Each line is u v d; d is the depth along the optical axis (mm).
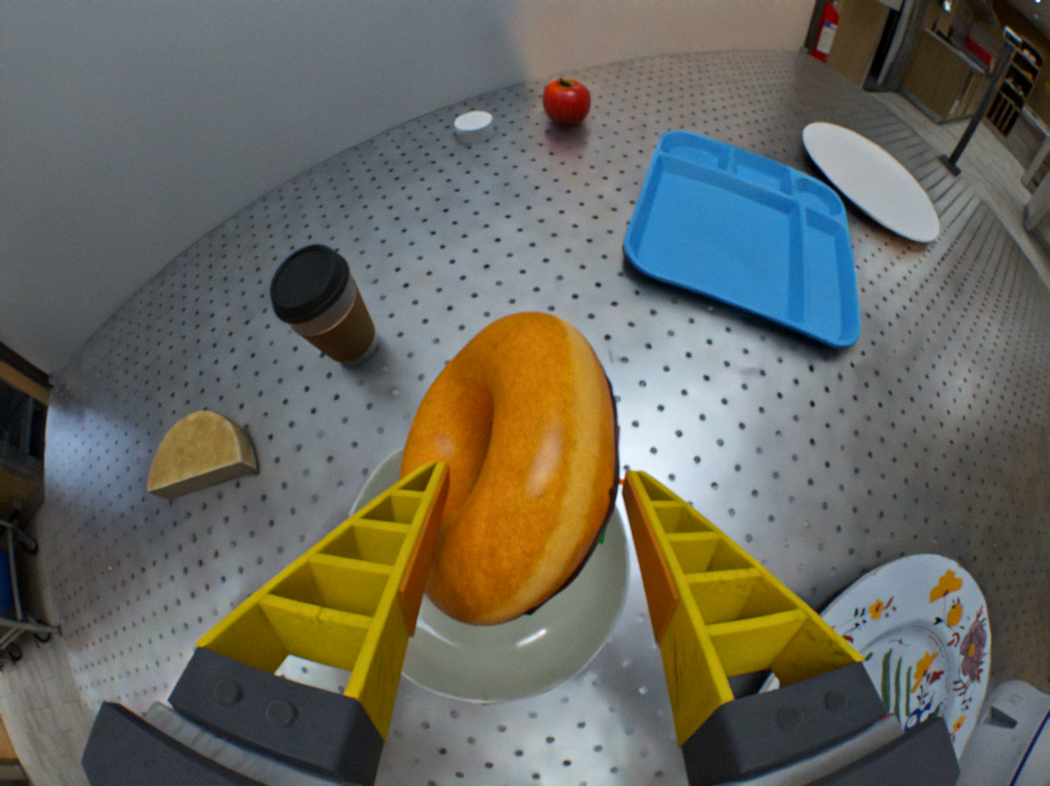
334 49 368
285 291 264
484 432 152
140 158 316
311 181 488
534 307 364
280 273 271
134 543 296
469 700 209
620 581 240
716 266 367
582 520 92
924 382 299
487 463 101
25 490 936
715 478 291
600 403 106
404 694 243
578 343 114
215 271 436
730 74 560
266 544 295
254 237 451
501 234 404
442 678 228
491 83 527
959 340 313
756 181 419
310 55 358
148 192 359
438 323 365
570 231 399
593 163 443
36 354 356
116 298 431
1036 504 206
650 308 355
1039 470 221
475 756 220
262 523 302
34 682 619
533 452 93
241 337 384
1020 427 252
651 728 219
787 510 274
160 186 367
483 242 401
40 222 247
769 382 318
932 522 243
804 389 312
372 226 428
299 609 57
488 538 91
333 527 298
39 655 712
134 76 226
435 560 102
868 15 1166
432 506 93
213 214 458
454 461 146
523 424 97
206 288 425
